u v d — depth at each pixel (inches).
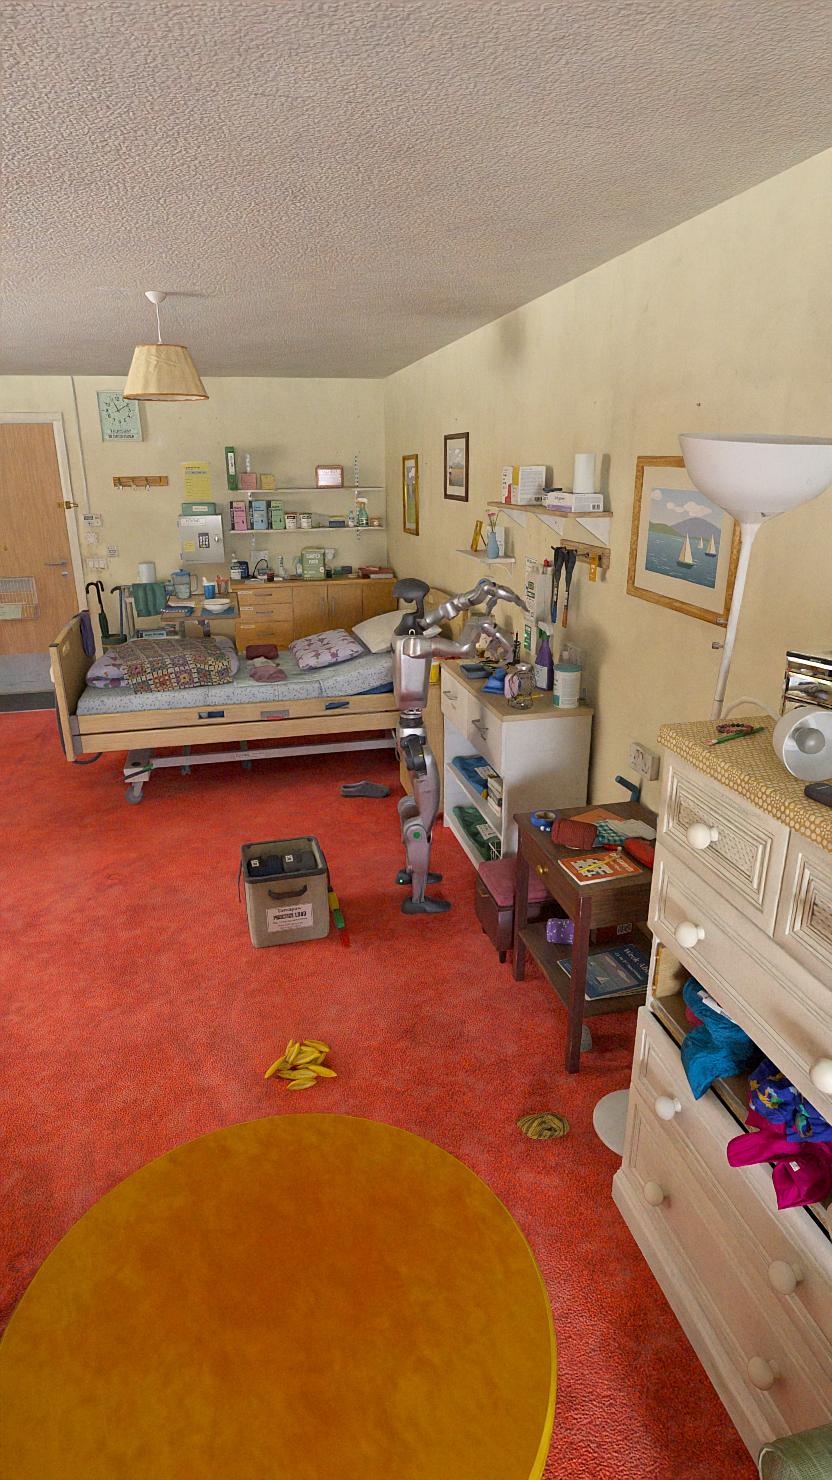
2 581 239.73
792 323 71.39
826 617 70.60
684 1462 56.06
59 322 142.58
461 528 178.30
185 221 84.50
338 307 132.81
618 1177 75.94
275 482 249.07
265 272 107.81
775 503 54.85
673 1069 64.77
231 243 93.31
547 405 126.32
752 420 78.07
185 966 113.71
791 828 47.15
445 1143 83.66
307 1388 34.49
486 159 67.93
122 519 242.23
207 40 48.00
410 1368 35.27
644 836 95.78
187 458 240.99
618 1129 84.09
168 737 161.98
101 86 53.66
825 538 69.87
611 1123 84.93
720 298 81.18
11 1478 31.20
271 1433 32.82
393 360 202.44
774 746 51.36
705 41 48.42
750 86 54.34
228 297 123.71
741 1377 58.11
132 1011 104.31
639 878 86.83
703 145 64.82
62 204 78.12
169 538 247.11
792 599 74.74
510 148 65.53
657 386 94.38
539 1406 33.74
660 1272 68.25
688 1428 58.12
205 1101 89.41
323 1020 102.49
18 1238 73.21
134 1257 40.38
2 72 51.32
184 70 51.69
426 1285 38.95
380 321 146.40
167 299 124.47
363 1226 42.06
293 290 119.32
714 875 56.48
